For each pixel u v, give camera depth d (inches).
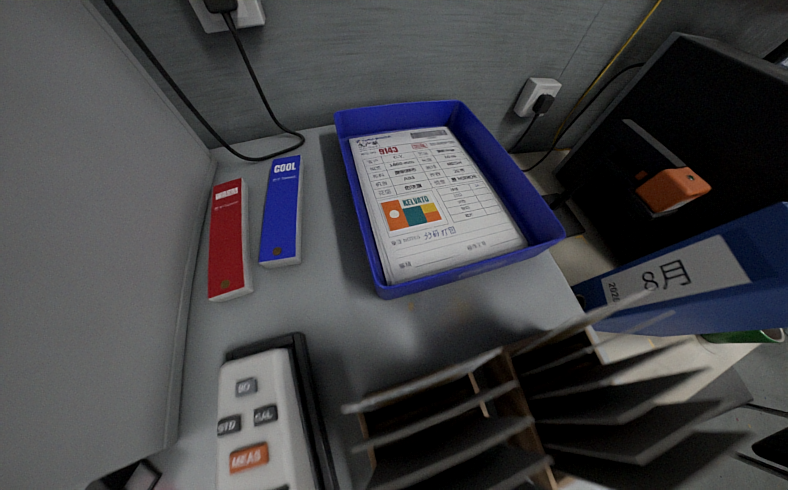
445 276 8.70
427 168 13.80
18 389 3.60
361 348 9.10
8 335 3.64
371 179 13.15
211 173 13.04
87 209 5.67
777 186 8.80
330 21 11.05
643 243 15.85
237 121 14.61
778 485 29.14
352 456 7.20
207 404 7.67
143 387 6.26
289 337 8.47
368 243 11.28
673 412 4.21
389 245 11.07
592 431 5.21
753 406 21.01
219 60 11.08
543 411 6.44
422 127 16.19
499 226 11.91
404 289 8.69
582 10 12.79
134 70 7.86
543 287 10.64
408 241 11.22
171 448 6.85
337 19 11.04
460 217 12.06
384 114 14.47
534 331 9.58
